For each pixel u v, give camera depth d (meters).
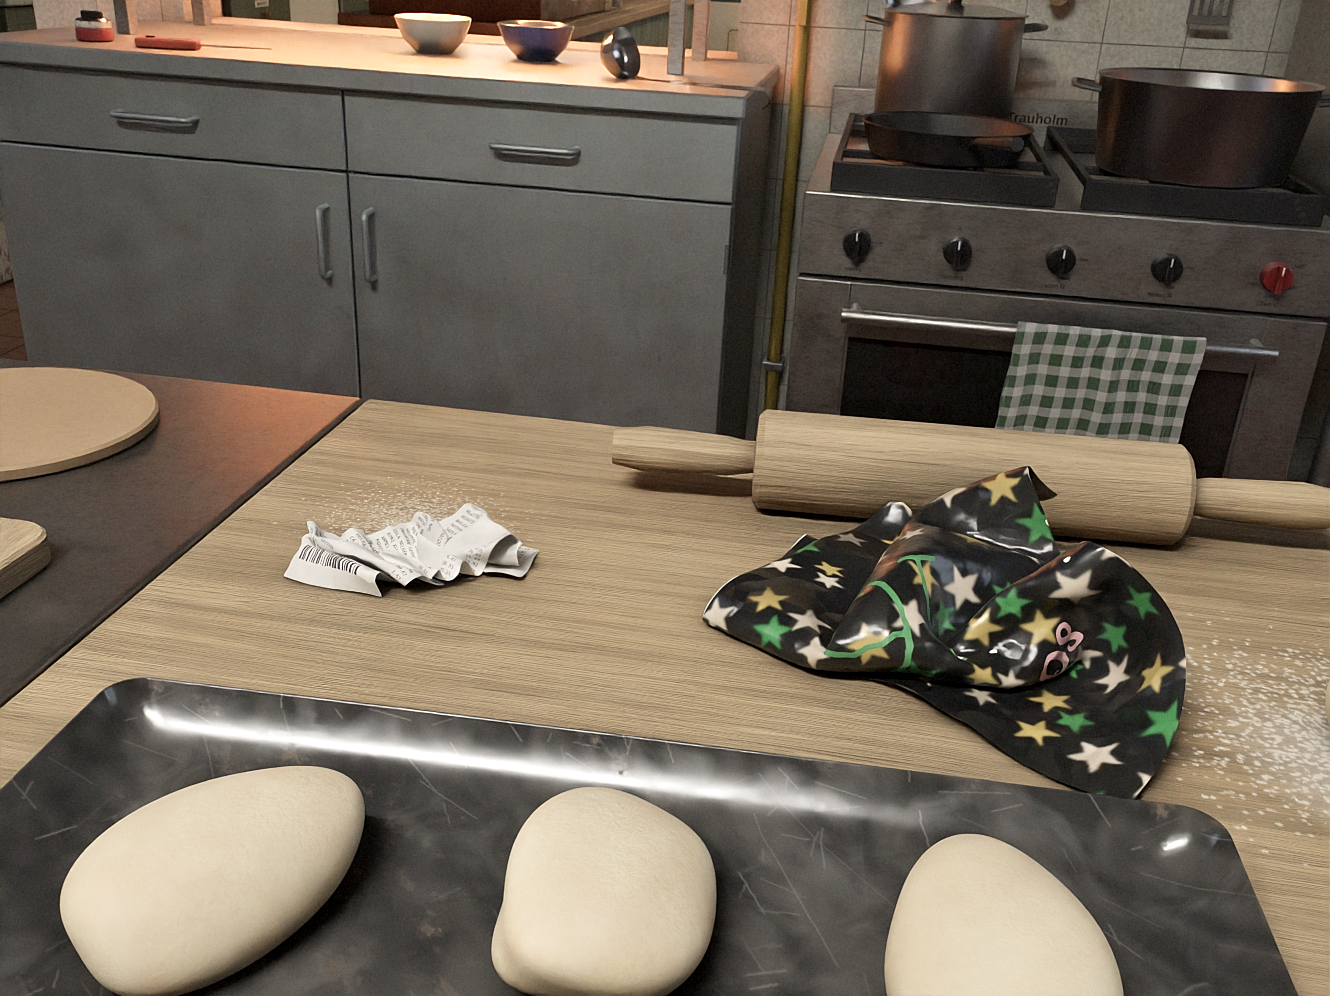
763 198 2.604
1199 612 0.666
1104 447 0.719
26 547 0.634
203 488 0.749
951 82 2.190
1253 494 0.720
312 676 0.571
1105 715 0.557
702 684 0.579
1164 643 0.556
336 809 0.428
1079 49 2.430
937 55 2.178
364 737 0.507
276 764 0.503
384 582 0.654
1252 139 1.829
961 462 0.716
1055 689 0.586
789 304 2.730
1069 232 1.912
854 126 2.359
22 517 0.703
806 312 2.019
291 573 0.650
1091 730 0.551
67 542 0.678
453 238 2.199
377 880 0.447
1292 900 0.467
